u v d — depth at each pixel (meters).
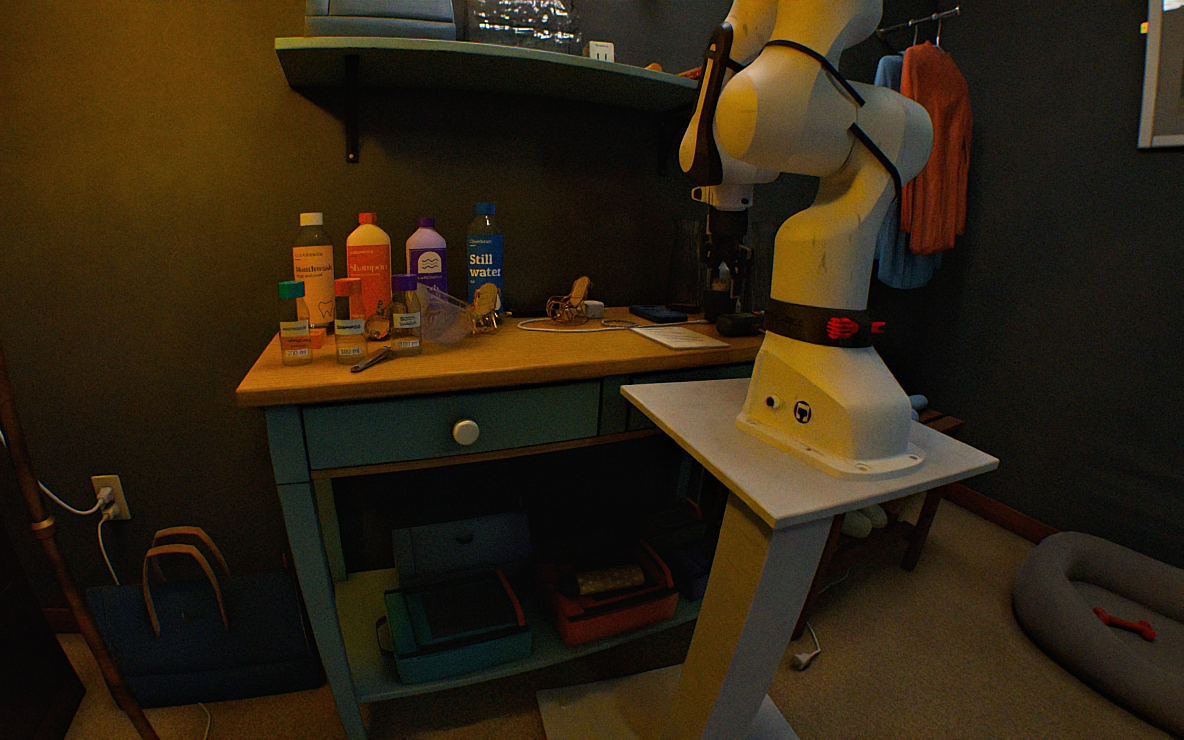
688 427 0.499
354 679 0.751
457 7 0.839
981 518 1.291
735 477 0.387
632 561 0.987
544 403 0.652
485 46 0.688
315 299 0.762
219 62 0.743
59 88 0.655
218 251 0.836
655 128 1.024
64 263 0.743
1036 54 0.950
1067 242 0.985
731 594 0.554
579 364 0.621
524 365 0.604
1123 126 0.775
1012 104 1.066
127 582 0.927
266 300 0.887
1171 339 0.735
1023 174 1.085
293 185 0.848
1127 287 0.833
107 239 0.761
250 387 0.514
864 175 0.389
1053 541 0.878
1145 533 0.783
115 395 0.834
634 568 0.915
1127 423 0.848
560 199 1.005
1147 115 0.706
